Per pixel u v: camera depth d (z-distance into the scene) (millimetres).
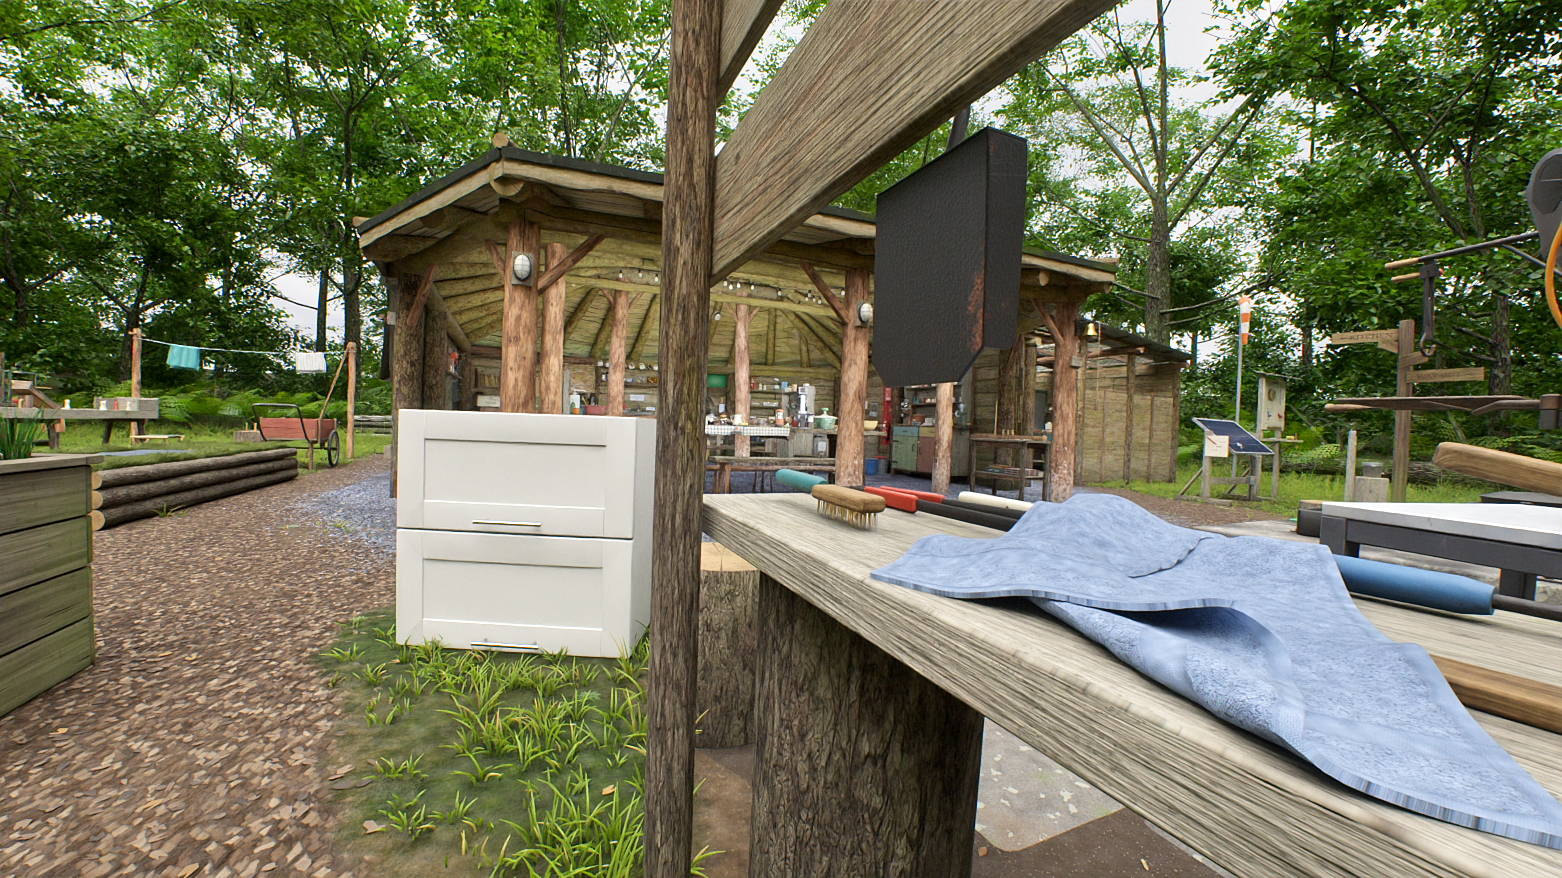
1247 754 182
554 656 1700
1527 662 253
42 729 1113
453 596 1715
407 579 1710
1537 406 1023
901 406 9671
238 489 4511
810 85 479
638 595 1819
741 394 9279
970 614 330
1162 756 204
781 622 669
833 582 442
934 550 439
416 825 942
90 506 1427
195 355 7689
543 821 984
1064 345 5469
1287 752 182
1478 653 268
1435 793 149
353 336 19822
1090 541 458
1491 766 160
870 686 601
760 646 724
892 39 365
